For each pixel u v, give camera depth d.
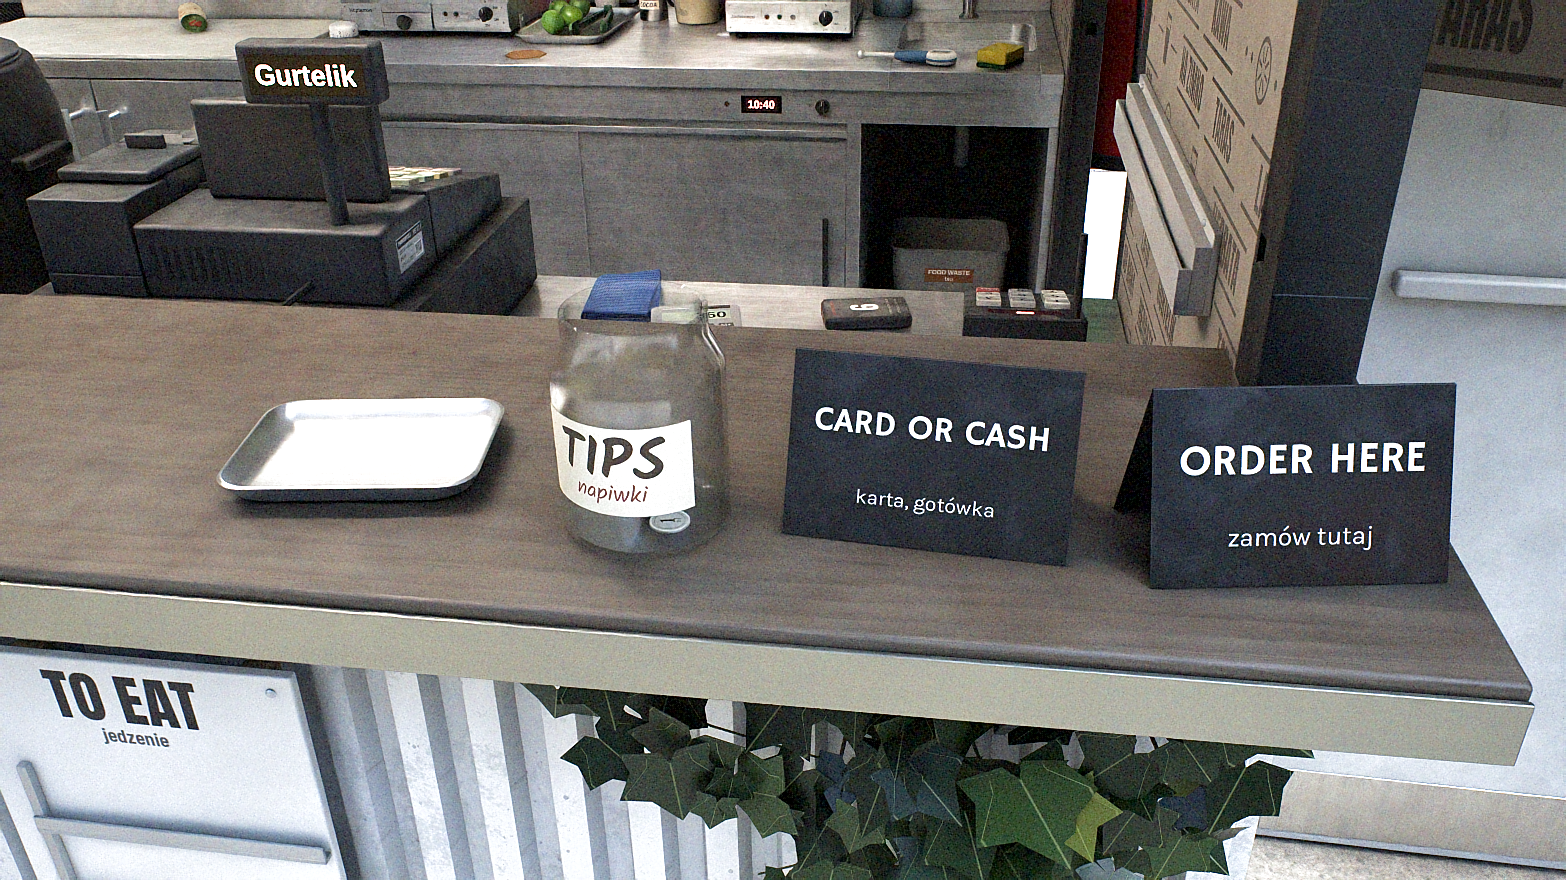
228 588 0.651
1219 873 0.862
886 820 0.845
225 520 0.706
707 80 2.606
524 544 0.680
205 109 1.239
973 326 1.293
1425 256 1.472
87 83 2.812
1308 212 0.736
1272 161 0.777
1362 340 0.768
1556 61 1.218
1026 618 0.615
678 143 2.710
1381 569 0.633
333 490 0.706
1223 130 0.931
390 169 1.440
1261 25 0.826
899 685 0.611
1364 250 0.741
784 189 2.723
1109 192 4.724
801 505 0.680
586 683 0.640
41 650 0.978
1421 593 0.627
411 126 2.761
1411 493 0.629
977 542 0.661
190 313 0.970
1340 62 0.695
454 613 0.636
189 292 1.245
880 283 3.503
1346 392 0.623
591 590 0.641
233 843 1.027
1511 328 1.493
